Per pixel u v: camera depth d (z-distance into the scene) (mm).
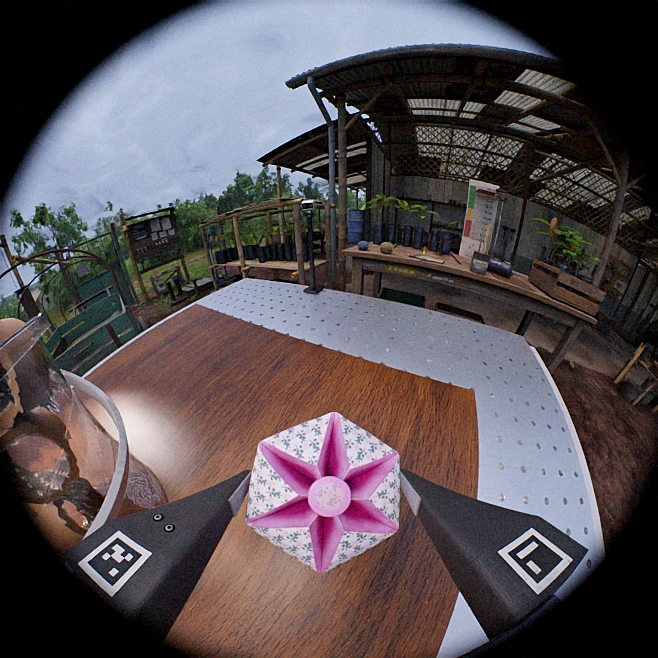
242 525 128
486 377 314
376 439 93
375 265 1077
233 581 68
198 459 190
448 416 250
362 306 584
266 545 113
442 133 2326
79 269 1344
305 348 410
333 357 384
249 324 503
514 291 680
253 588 66
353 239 3102
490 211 943
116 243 1922
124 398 246
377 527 60
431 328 477
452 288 2833
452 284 899
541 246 2192
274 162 2595
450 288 2828
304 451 78
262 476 70
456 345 405
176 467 170
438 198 3001
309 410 278
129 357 362
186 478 161
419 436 229
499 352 370
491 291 790
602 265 544
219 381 322
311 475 78
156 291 2851
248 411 271
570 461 106
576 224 1383
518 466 148
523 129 1011
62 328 618
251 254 2092
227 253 2142
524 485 121
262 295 686
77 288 1397
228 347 413
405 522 134
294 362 372
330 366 362
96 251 4491
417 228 1222
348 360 375
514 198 2080
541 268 669
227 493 58
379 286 1747
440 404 272
